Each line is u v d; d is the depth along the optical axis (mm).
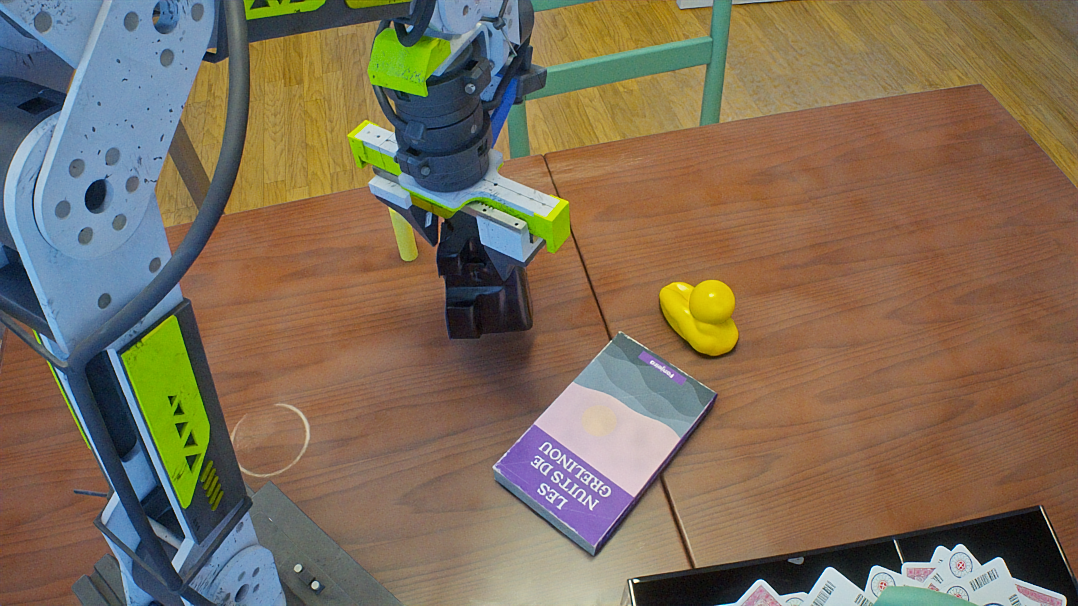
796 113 916
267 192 1906
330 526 607
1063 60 2229
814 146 878
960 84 2140
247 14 263
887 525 595
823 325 720
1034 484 610
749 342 710
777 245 784
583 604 566
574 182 847
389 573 583
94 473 636
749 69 2182
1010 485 611
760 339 712
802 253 776
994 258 768
